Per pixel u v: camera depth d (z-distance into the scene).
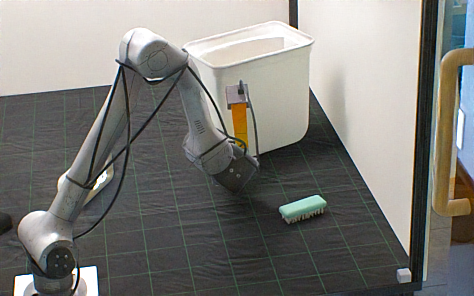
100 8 2.316
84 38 2.344
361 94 1.874
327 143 2.077
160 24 2.359
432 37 1.413
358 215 1.812
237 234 1.773
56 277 1.524
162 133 2.156
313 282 1.630
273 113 2.009
